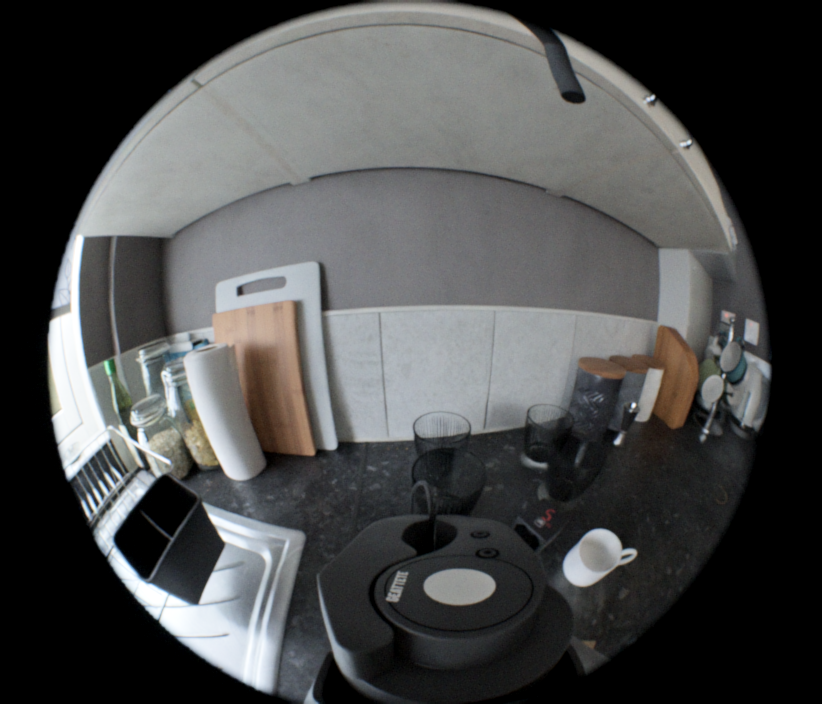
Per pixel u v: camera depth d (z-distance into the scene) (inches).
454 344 15.64
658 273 14.57
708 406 9.96
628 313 15.99
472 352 15.90
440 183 12.35
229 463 11.10
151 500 3.44
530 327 15.57
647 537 4.48
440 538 3.67
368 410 16.81
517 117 5.05
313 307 13.91
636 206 8.30
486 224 13.42
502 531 2.69
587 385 14.03
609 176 6.75
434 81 3.61
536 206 12.92
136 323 9.31
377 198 12.52
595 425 13.69
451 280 14.58
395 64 2.64
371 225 13.12
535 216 13.20
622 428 12.68
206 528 4.79
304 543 8.24
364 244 13.50
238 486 11.02
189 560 2.96
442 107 5.29
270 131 5.11
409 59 2.39
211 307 13.65
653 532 4.46
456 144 8.38
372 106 5.15
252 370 13.78
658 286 15.10
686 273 10.01
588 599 3.38
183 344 12.53
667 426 12.29
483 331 15.48
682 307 11.85
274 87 2.43
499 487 12.05
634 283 14.98
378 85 3.80
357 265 13.91
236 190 9.29
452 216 13.18
